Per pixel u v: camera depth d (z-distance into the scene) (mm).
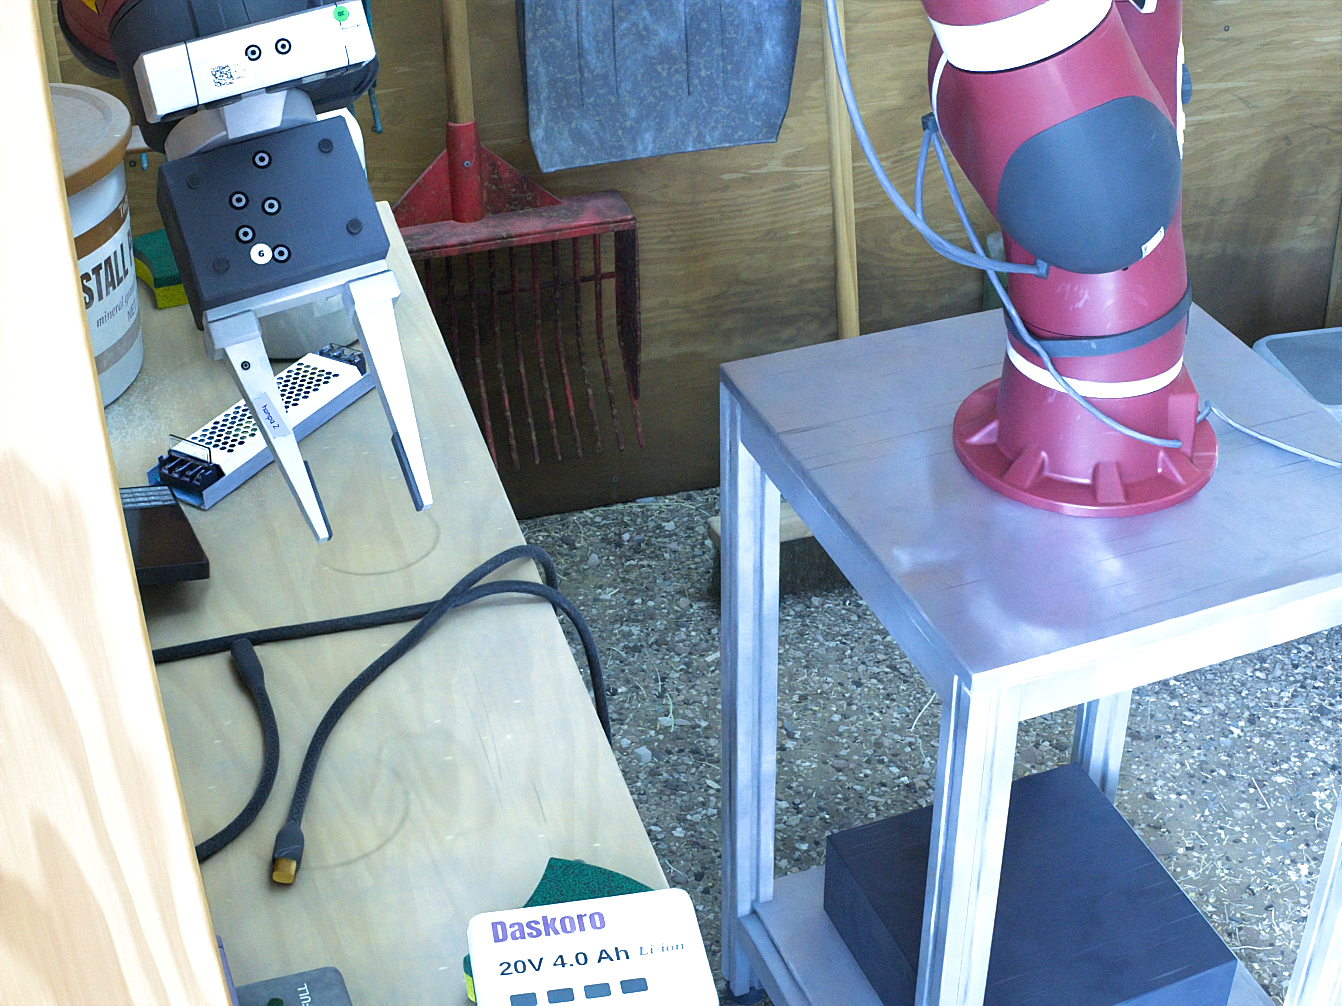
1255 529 1430
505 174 2415
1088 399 1438
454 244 2373
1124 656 1344
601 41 2360
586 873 944
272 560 1219
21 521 466
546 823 1015
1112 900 1794
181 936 548
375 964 932
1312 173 2859
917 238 2731
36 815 513
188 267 782
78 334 445
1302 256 2936
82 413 456
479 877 982
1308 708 2405
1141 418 1448
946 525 1446
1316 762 2318
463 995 914
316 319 1413
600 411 2738
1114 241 1175
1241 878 2157
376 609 1174
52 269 435
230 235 784
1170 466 1470
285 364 1426
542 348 2661
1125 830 1873
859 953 1863
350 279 805
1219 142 2784
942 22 1112
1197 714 2404
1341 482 1480
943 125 1291
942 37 1126
